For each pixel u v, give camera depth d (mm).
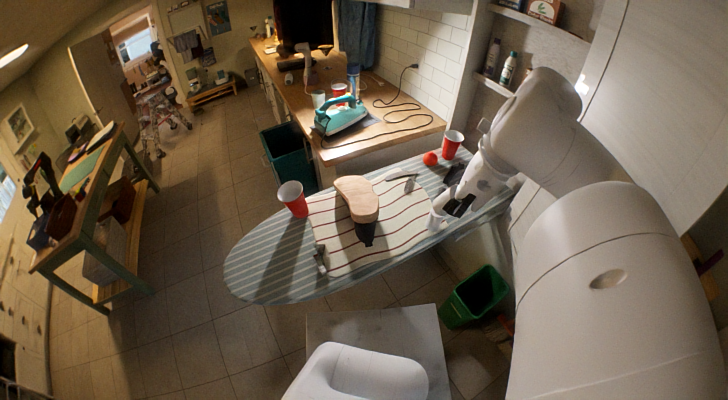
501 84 725
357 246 697
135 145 2616
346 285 624
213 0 2268
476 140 1014
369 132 1049
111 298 1064
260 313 1380
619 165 143
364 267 657
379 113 1160
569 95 177
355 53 1448
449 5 642
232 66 3280
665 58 147
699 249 239
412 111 1189
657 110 204
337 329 577
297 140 1618
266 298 583
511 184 926
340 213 769
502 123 174
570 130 149
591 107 386
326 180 1264
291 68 1560
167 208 1869
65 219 590
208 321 1294
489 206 810
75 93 1555
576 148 149
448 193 443
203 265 1549
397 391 248
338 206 787
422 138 1116
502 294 1140
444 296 1508
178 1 1933
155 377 944
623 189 59
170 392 914
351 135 1030
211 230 1751
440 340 562
